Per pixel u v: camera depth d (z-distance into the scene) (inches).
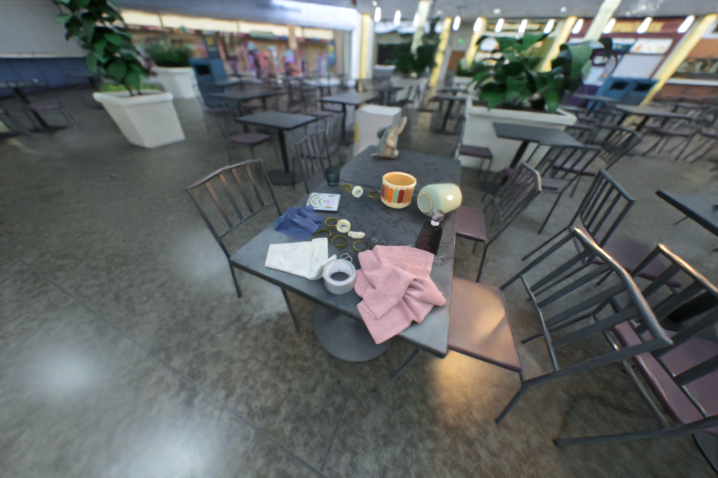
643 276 45.32
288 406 39.66
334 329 50.10
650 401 28.70
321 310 54.12
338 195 43.41
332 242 32.28
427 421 38.72
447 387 42.90
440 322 23.39
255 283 60.77
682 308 52.19
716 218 42.71
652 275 44.75
